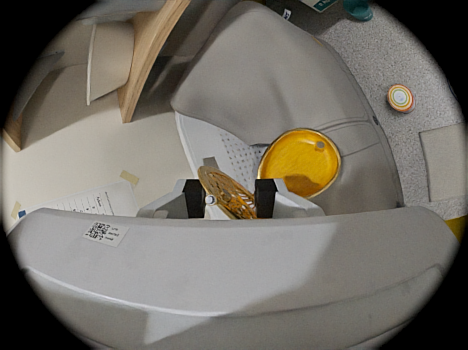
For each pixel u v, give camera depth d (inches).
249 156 21.55
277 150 6.86
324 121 8.10
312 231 2.53
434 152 9.92
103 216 2.74
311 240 2.39
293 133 6.56
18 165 10.98
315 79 8.03
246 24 8.99
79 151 15.00
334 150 6.02
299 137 6.74
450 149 8.67
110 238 2.30
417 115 10.60
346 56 13.40
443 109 8.50
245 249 2.30
